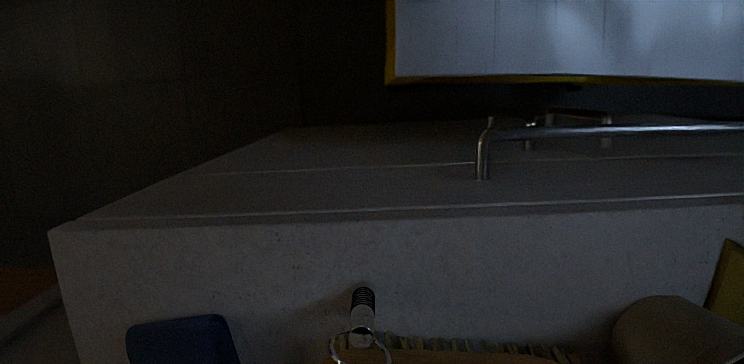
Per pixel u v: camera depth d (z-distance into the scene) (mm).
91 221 260
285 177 371
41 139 1098
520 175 330
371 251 237
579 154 413
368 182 333
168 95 1057
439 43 392
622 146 452
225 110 1061
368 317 203
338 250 238
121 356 261
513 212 235
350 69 1026
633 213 226
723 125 301
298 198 292
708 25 375
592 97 1016
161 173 1105
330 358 223
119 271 247
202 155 1090
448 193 285
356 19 999
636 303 235
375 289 242
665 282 234
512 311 242
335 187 321
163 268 245
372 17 997
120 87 1057
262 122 1064
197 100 1058
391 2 794
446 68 397
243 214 263
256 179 369
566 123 742
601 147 449
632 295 237
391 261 238
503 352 238
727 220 224
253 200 293
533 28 385
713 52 380
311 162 447
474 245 234
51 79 1059
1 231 1168
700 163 342
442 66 397
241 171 414
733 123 302
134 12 1013
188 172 425
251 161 477
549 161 383
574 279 236
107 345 259
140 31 1024
